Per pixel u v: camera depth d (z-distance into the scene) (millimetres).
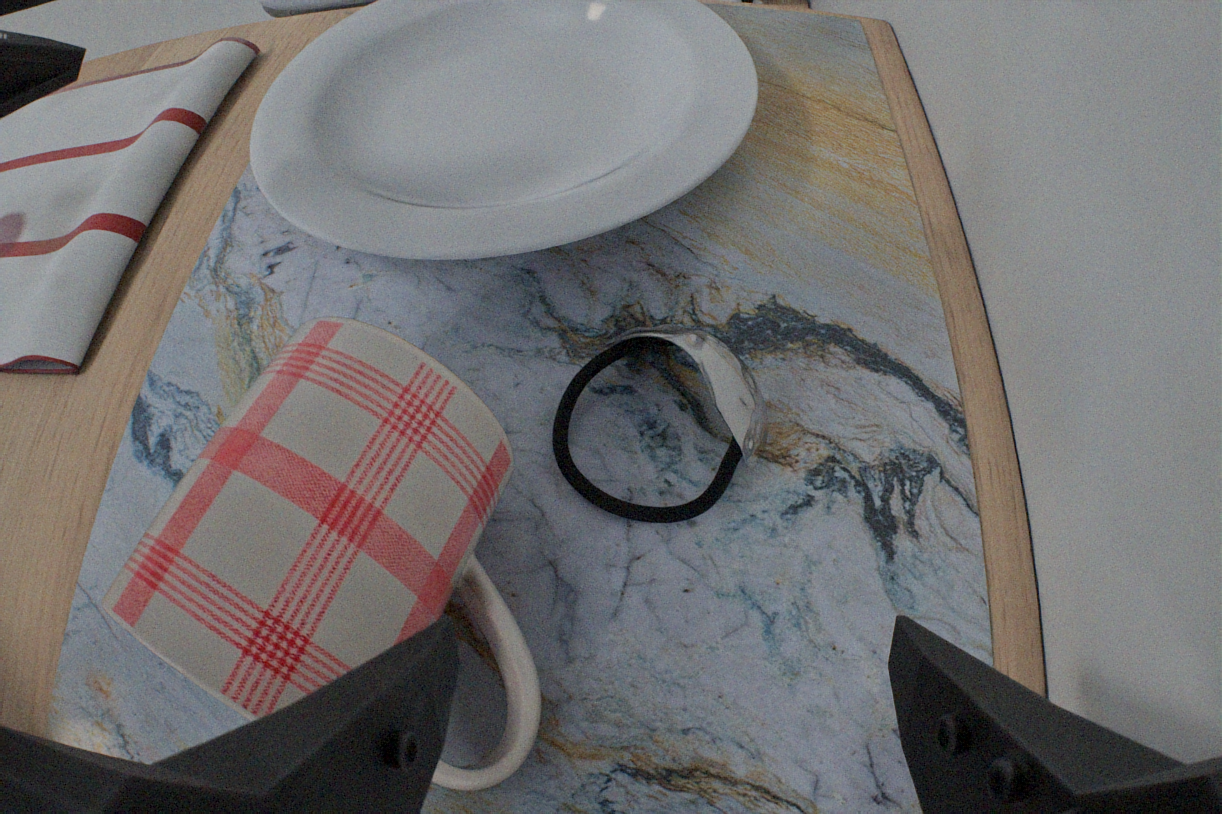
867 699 211
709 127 294
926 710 100
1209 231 143
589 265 296
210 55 367
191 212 324
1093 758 68
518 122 332
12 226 325
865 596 228
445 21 364
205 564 148
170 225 321
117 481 247
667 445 255
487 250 258
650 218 309
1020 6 237
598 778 201
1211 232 142
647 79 343
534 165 316
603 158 316
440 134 329
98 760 53
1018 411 261
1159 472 167
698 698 213
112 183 312
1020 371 261
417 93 348
